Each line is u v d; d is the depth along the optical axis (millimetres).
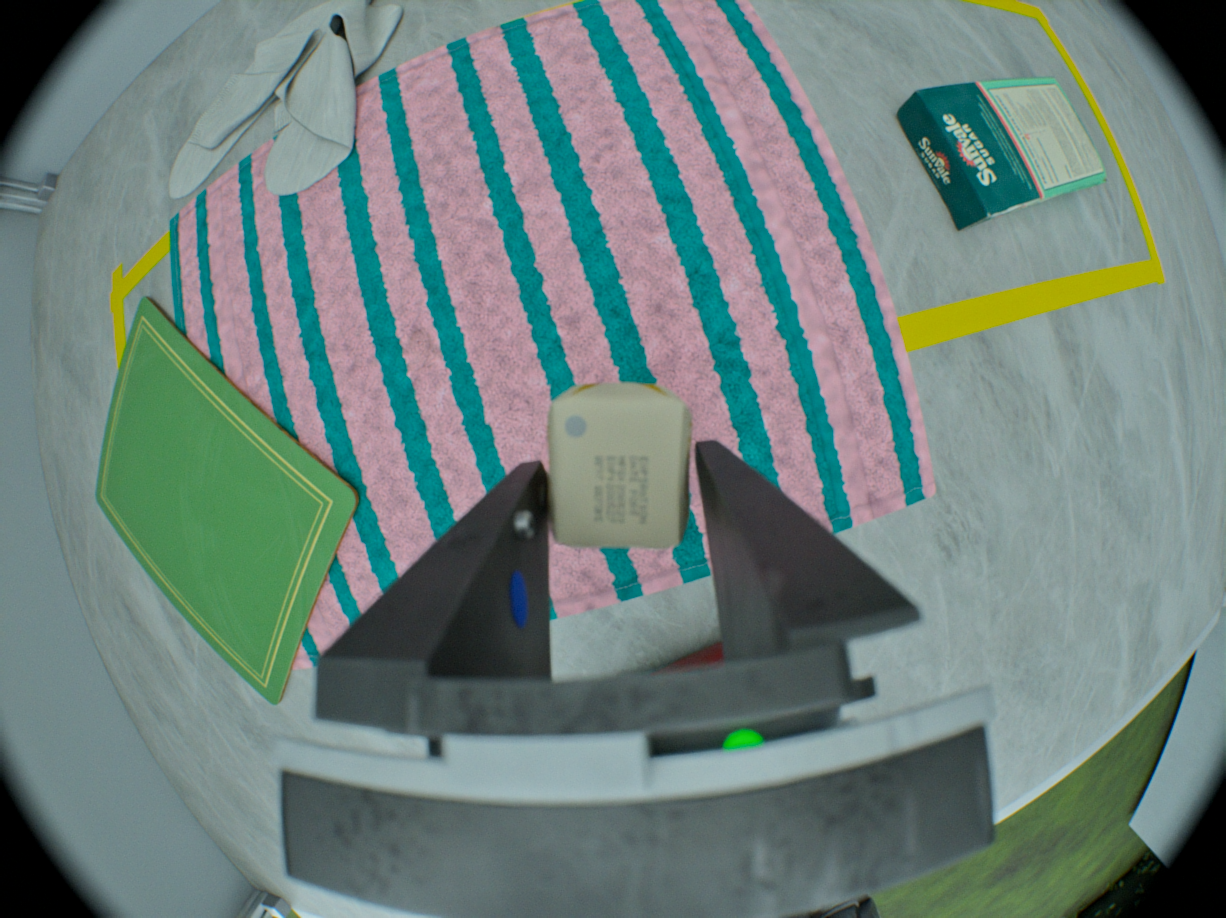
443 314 269
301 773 52
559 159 254
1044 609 279
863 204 252
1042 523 271
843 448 269
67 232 272
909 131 234
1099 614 278
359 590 293
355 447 281
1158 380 248
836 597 62
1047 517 270
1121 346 248
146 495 292
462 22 244
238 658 304
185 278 271
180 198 266
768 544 80
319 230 264
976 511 273
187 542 293
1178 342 239
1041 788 308
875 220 253
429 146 255
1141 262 234
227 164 262
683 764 50
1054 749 298
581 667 297
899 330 258
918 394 266
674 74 243
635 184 255
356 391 277
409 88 249
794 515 89
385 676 59
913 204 250
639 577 283
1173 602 272
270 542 286
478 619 81
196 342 277
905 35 228
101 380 290
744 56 238
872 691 68
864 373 262
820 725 60
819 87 242
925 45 228
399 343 272
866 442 268
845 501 273
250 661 303
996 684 289
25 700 190
